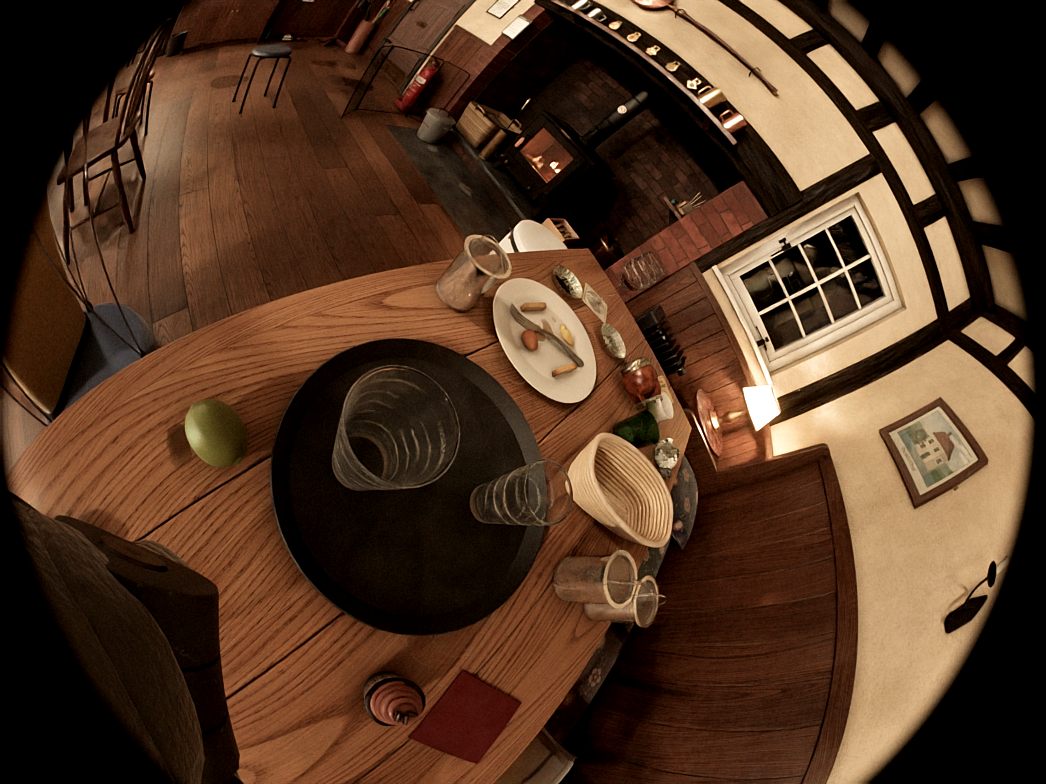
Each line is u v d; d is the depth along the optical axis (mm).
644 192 2105
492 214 2060
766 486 1113
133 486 143
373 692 203
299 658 199
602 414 664
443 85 1798
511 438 476
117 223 401
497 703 298
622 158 2056
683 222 1477
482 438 443
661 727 486
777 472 1115
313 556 254
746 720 354
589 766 454
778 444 1341
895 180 494
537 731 306
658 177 1980
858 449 841
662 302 1774
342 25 1455
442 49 1593
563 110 2073
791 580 649
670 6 670
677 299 1711
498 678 319
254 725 120
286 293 986
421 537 338
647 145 1888
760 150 995
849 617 372
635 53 973
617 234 2402
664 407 850
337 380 337
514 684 327
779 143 920
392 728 213
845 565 512
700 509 1312
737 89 875
